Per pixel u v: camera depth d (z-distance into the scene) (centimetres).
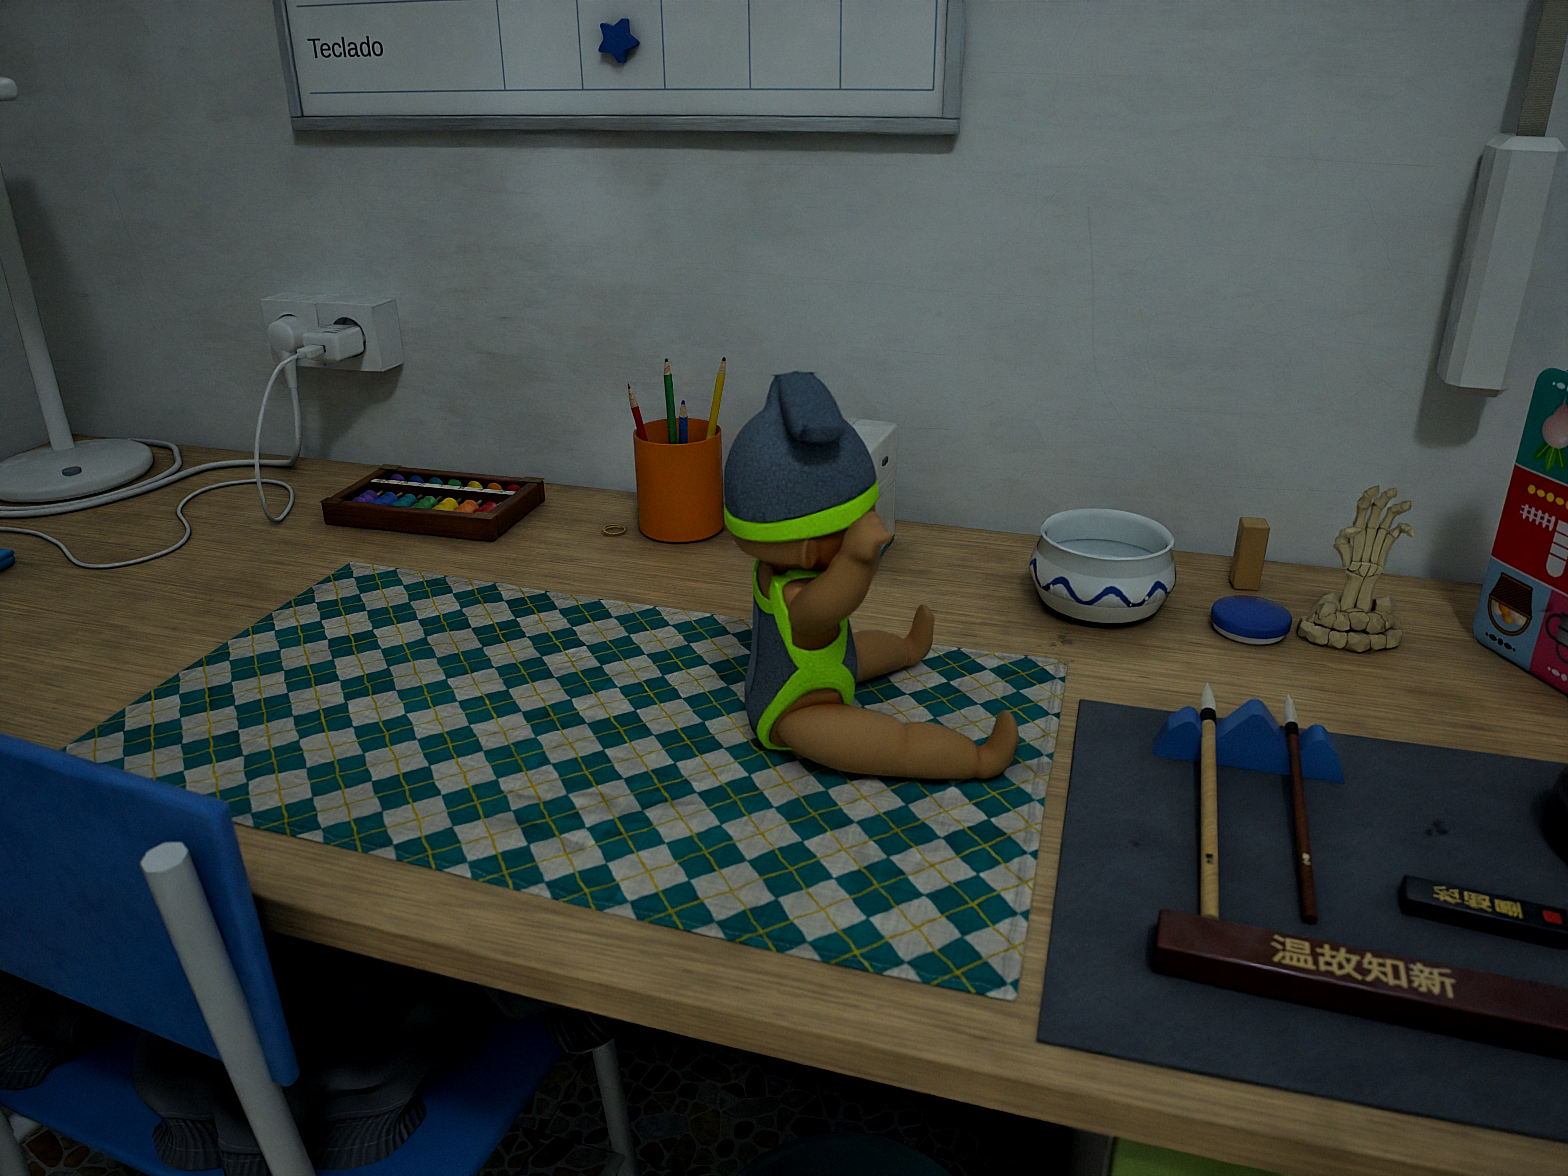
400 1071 82.2
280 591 92.4
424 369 115.0
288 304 112.0
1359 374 89.2
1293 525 95.6
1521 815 63.8
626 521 105.0
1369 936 55.4
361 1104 81.5
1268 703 75.4
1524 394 86.2
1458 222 82.8
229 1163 75.2
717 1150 127.9
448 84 100.5
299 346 112.6
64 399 131.6
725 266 101.2
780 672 66.1
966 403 99.8
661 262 102.8
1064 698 76.3
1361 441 91.2
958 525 104.8
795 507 61.5
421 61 100.4
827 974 54.0
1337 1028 50.2
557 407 112.2
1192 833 62.9
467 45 98.5
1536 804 64.7
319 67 103.5
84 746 71.8
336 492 112.7
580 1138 129.4
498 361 112.0
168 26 107.6
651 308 104.9
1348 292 87.1
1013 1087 48.8
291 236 113.2
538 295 107.8
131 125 113.4
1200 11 82.3
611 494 111.3
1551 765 68.2
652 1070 138.1
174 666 81.3
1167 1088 47.8
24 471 113.8
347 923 57.8
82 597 91.7
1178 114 85.5
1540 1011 48.4
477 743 71.9
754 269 100.5
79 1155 126.7
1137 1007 51.6
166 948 57.9
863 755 66.1
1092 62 85.8
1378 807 64.7
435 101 101.5
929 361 99.2
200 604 90.3
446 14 97.9
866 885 59.5
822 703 67.3
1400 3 78.3
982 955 54.8
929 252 95.4
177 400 126.4
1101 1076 48.4
